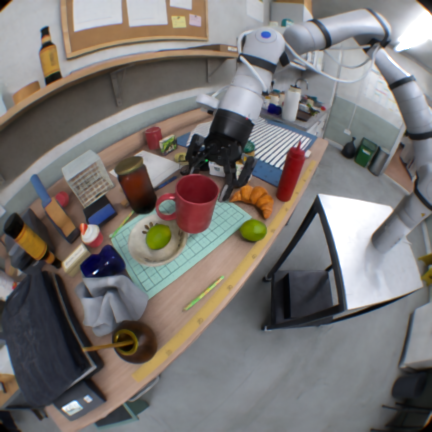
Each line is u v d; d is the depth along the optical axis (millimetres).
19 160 326
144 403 585
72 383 138
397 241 309
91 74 288
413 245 1248
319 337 894
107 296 277
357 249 390
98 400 147
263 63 196
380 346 677
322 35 141
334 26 116
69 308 278
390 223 323
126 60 329
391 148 1854
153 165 677
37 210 467
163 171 644
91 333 270
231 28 667
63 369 137
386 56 118
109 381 200
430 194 172
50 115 359
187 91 823
